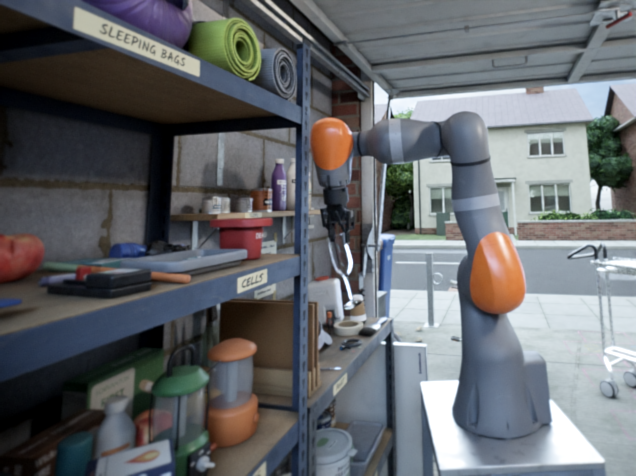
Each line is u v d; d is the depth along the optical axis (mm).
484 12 1621
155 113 1012
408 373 1700
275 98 893
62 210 877
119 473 570
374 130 1198
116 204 1002
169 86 793
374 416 1728
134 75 724
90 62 656
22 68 677
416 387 1690
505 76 2447
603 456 2223
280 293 1718
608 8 1510
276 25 1392
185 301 611
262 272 809
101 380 826
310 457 958
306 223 1000
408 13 1616
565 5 1572
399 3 1534
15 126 799
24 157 812
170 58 606
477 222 1119
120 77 733
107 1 553
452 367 3471
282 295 1733
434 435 1026
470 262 1109
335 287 1634
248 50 820
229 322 1111
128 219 1033
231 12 1490
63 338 439
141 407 919
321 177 1199
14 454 637
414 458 1682
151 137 1115
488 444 984
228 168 1428
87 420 736
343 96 2356
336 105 2360
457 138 1108
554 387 3060
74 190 904
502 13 1627
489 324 1137
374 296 2204
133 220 1047
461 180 1135
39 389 816
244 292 751
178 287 602
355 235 2234
